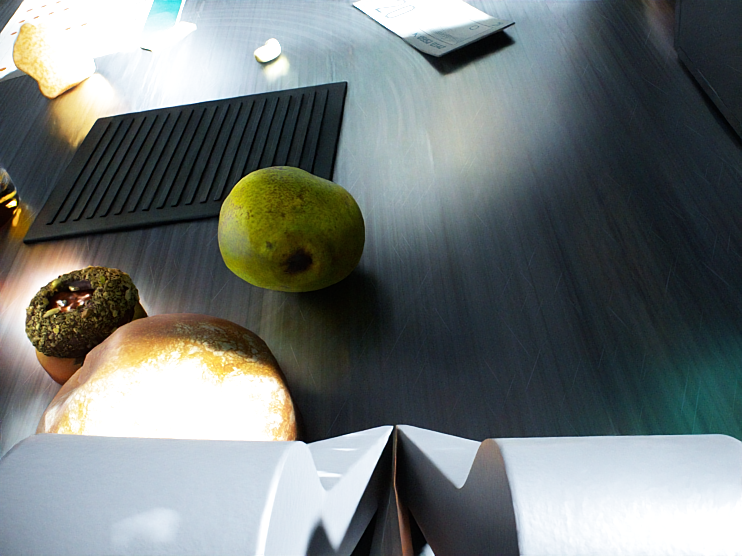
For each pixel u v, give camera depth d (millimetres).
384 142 467
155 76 586
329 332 352
